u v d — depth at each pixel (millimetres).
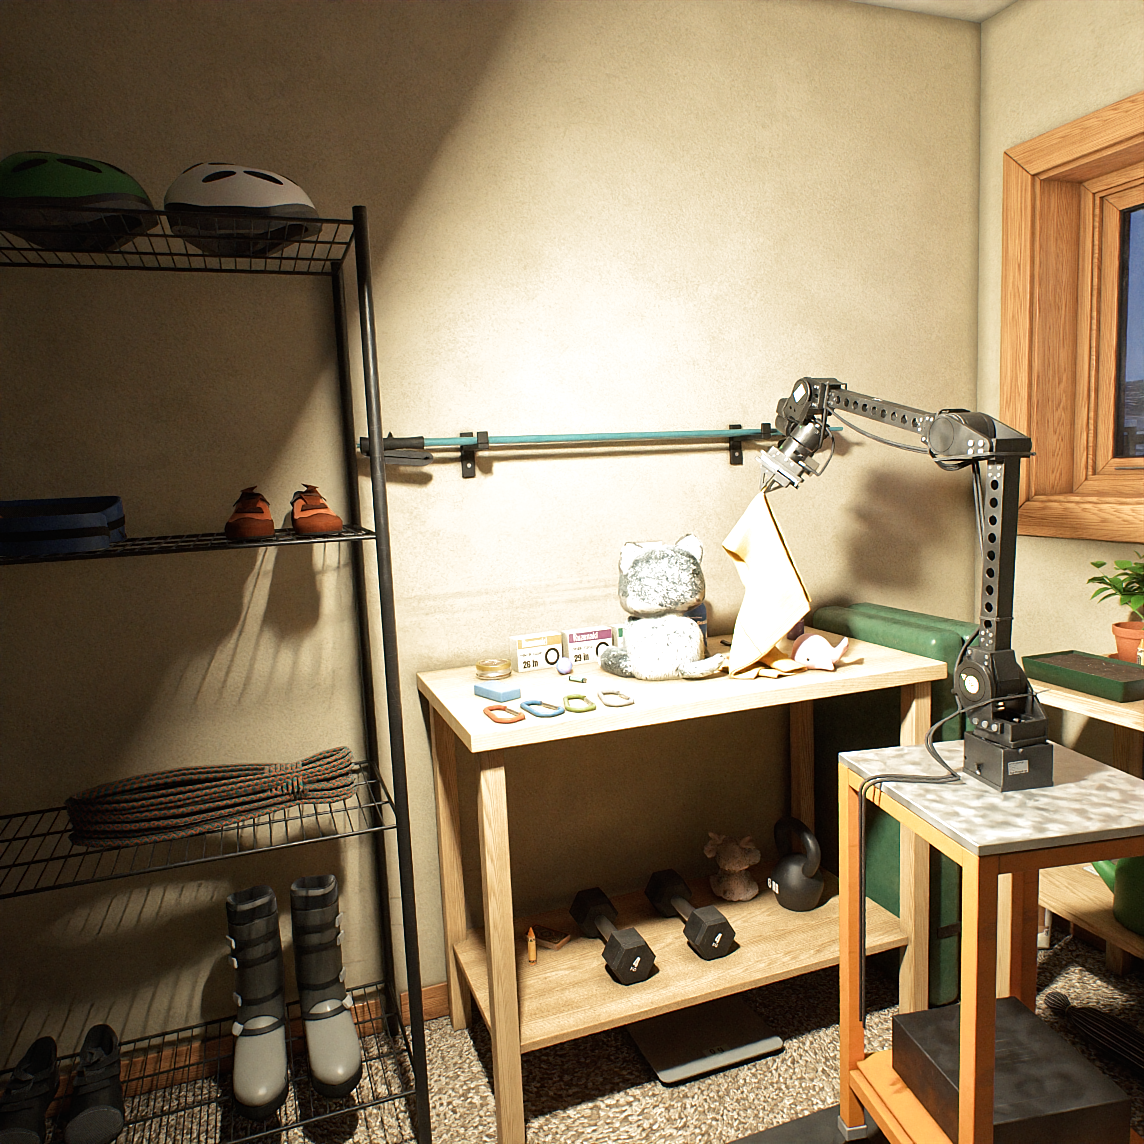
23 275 1652
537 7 1936
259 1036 1690
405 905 1593
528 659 1950
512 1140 1641
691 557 1843
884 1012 2031
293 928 1763
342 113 1818
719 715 2284
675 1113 1746
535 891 2151
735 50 2111
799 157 2201
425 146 1883
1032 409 2303
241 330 1793
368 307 1463
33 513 1640
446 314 1935
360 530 1763
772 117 2164
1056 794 1285
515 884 2130
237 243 1646
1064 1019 1976
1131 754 2056
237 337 1792
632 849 2234
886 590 2431
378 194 1859
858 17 2220
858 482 2362
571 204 2008
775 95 2160
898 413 1494
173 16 1694
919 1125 1395
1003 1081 1344
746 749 2323
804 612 1786
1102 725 2189
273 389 1826
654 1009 1739
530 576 2064
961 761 1439
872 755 1487
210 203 1476
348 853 1979
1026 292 2271
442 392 1949
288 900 1943
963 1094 1199
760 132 2156
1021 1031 1458
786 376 2251
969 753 1375
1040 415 2301
